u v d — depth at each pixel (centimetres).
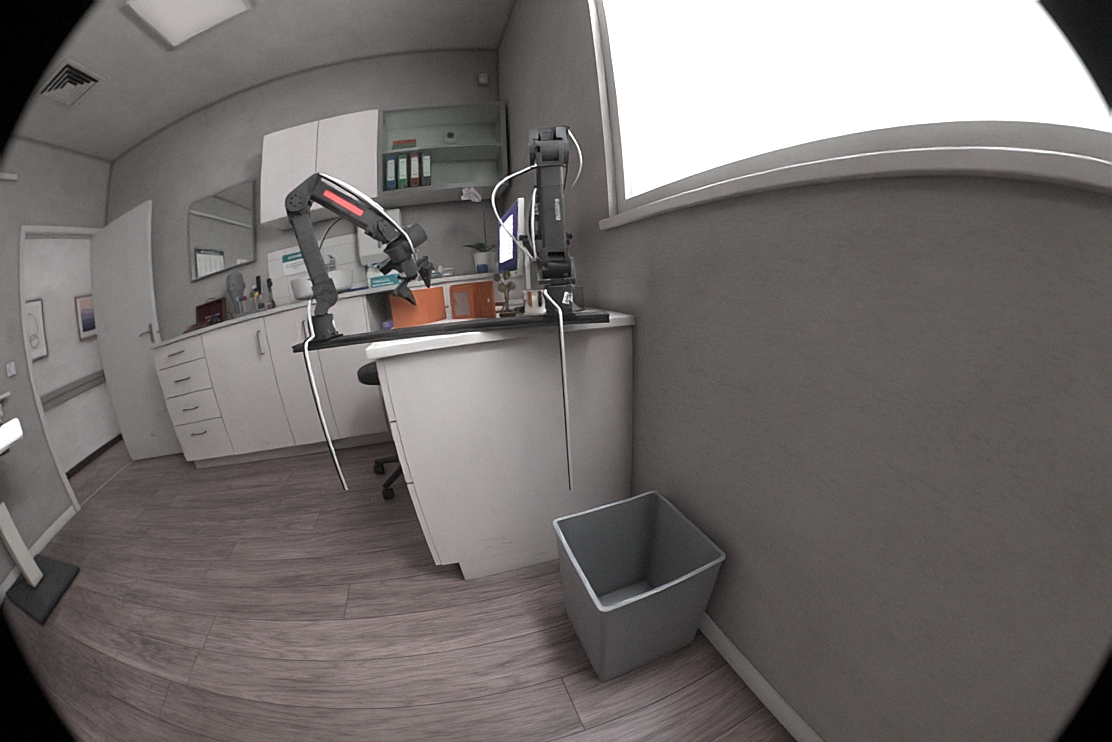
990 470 15.5
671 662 61.3
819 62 24.9
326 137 137.3
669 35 48.1
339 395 163.7
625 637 53.1
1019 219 9.0
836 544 35.9
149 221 103.5
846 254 30.8
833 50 21.7
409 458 75.6
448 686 56.4
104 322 97.0
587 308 105.9
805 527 41.8
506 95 170.3
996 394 15.2
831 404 36.9
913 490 25.1
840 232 30.7
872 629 27.1
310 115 147.2
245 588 70.2
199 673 32.7
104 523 60.0
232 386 136.9
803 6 20.6
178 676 26.9
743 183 41.1
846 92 24.0
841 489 35.7
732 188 43.4
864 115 23.5
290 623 63.7
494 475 84.4
